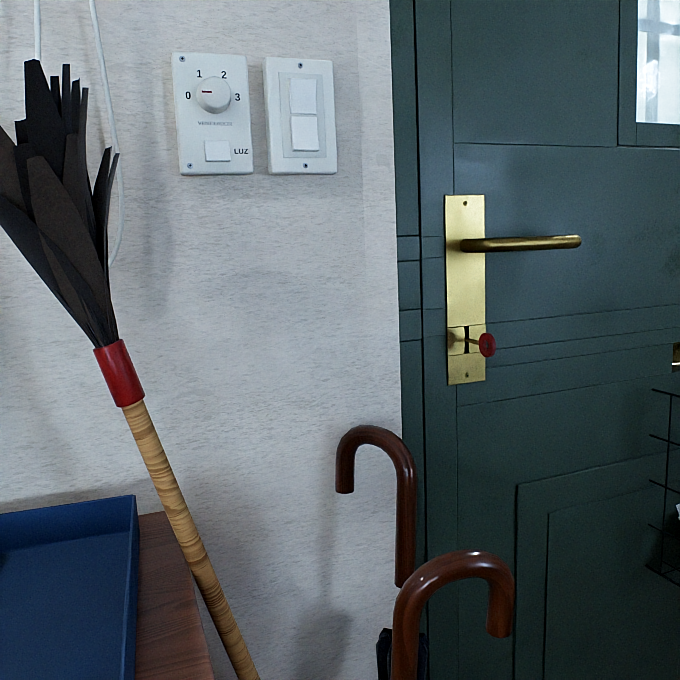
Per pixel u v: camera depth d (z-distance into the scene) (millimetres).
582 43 732
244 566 667
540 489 802
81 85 542
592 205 772
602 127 761
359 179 650
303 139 600
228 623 520
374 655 746
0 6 510
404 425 714
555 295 771
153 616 439
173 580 487
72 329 569
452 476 754
